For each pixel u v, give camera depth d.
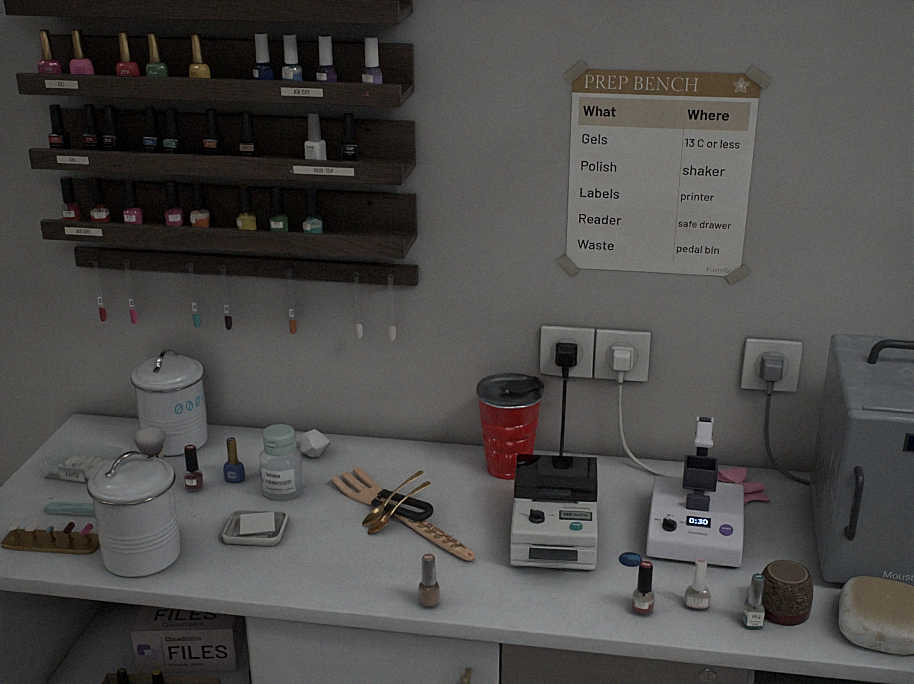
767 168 1.645
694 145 1.646
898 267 1.673
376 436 1.941
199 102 1.747
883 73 1.565
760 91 1.602
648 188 1.683
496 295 1.797
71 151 1.707
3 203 1.875
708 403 1.814
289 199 1.775
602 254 1.739
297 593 1.546
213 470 1.838
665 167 1.666
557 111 1.661
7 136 1.824
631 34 1.599
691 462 1.658
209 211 1.806
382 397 1.908
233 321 1.895
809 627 1.476
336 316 1.859
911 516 1.476
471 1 1.617
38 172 1.841
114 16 1.609
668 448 1.859
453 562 1.608
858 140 1.608
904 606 1.433
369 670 1.560
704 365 1.788
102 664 1.987
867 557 1.514
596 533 1.561
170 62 1.715
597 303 1.775
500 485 1.792
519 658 1.509
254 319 1.887
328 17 1.559
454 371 1.865
